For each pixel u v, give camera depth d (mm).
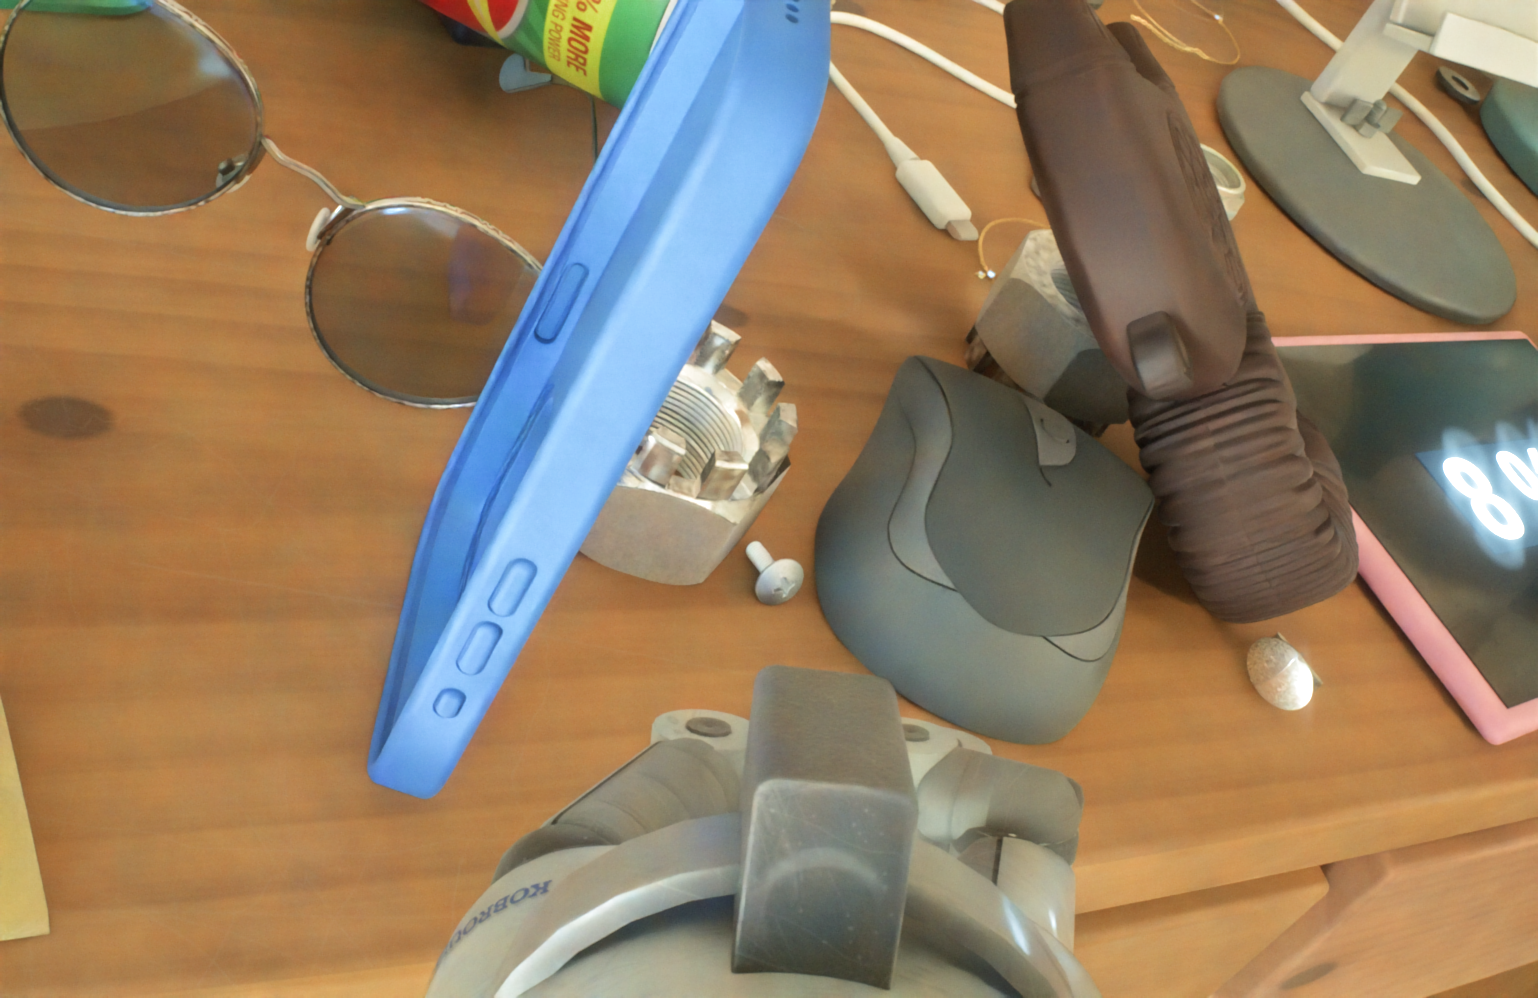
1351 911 479
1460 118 839
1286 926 459
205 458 340
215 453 342
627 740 341
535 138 465
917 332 483
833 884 160
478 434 344
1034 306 460
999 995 172
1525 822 511
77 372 340
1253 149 660
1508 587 518
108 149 330
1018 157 583
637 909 170
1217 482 411
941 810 246
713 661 366
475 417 340
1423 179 711
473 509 353
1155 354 377
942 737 253
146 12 312
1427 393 582
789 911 161
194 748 296
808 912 161
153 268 369
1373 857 473
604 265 318
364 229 343
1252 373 412
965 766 247
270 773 300
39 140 331
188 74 319
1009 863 232
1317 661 465
